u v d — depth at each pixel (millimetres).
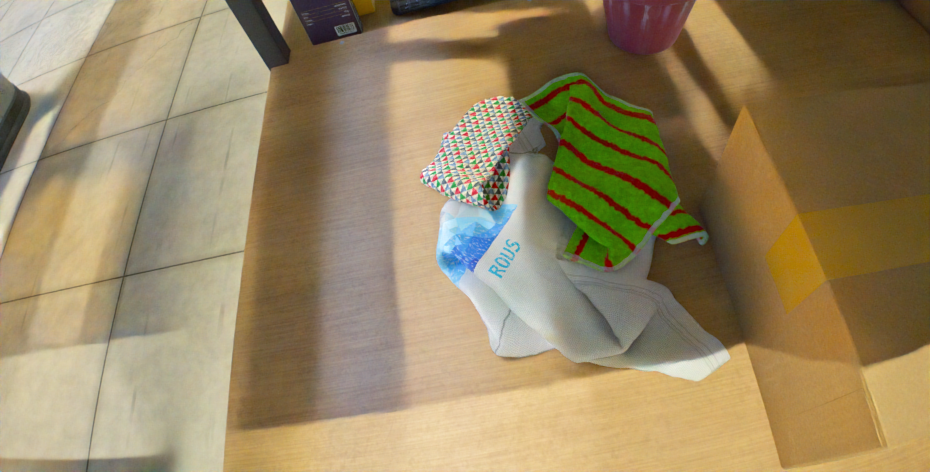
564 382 412
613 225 462
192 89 1072
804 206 297
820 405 287
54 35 1399
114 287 814
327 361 455
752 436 364
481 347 439
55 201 965
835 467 340
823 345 280
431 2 805
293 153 605
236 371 464
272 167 599
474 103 599
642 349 403
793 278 308
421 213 526
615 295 419
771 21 595
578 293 443
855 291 264
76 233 902
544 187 503
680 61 581
